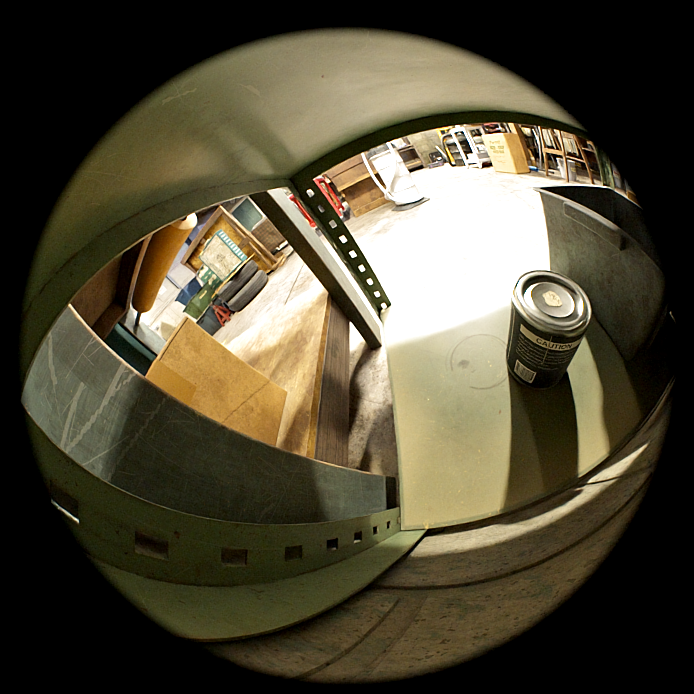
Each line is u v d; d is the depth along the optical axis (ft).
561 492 0.366
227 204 14.053
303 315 1.503
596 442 0.283
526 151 2.396
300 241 1.165
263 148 0.277
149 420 0.228
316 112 0.206
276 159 0.407
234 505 0.307
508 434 0.609
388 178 3.857
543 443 0.483
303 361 1.134
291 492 0.461
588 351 0.474
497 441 0.624
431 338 1.130
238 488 0.338
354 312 1.639
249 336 1.979
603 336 0.413
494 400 0.729
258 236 10.928
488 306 1.010
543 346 0.448
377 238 3.882
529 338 0.496
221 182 0.310
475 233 2.222
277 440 0.873
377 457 1.323
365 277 1.342
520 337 0.551
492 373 0.801
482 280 1.142
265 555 0.184
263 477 0.410
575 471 0.306
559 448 0.418
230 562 0.221
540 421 0.539
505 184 2.822
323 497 0.556
